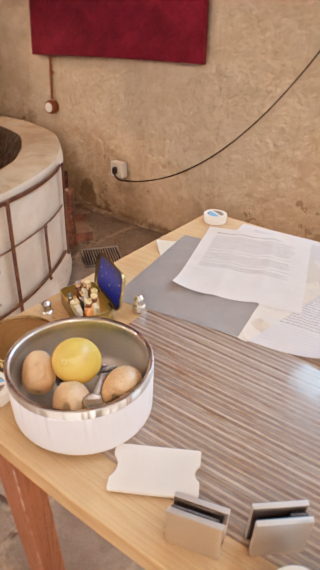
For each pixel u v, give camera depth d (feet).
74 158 9.628
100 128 8.859
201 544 1.283
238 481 1.537
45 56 8.972
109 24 7.497
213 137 7.457
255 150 7.102
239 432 1.727
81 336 1.959
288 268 2.818
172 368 2.035
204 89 7.195
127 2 7.112
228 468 1.584
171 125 7.852
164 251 2.988
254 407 1.839
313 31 5.836
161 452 1.625
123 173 8.814
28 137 7.269
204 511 1.282
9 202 5.069
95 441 1.559
